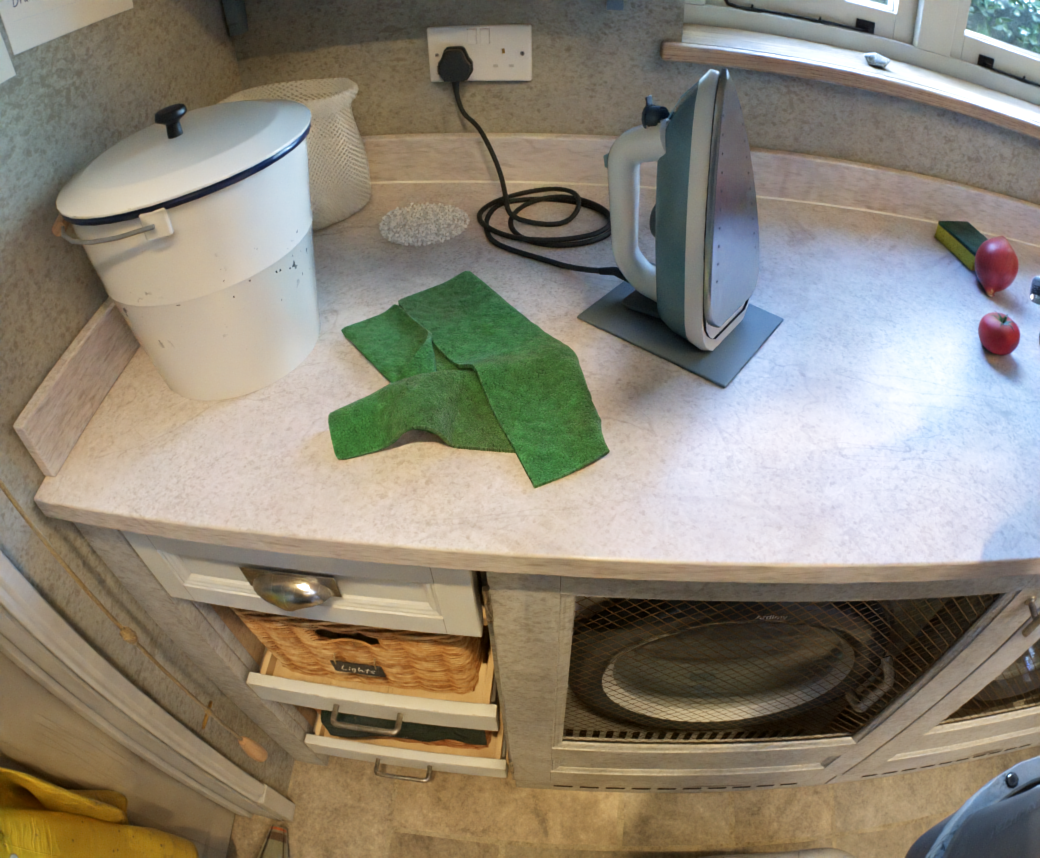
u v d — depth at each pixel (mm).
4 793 470
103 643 636
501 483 543
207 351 564
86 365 586
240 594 647
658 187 595
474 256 797
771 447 569
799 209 907
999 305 748
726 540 499
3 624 493
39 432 515
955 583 540
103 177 460
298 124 517
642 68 830
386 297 737
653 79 840
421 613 634
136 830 635
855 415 597
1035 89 849
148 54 616
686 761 954
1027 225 875
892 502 520
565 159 920
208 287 513
